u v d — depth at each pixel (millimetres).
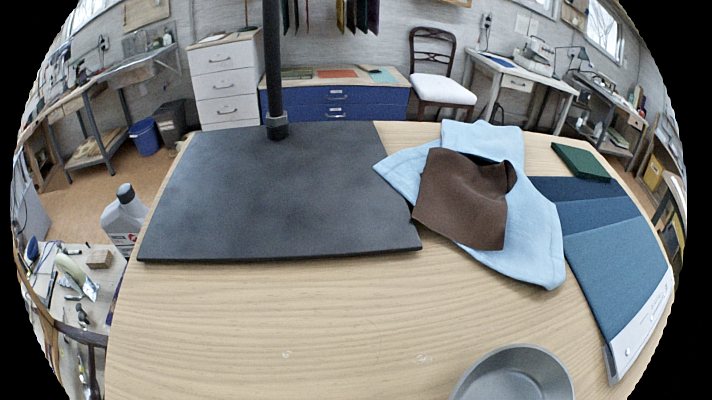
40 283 426
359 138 373
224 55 1413
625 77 1987
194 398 142
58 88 1320
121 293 191
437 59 2036
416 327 200
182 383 148
